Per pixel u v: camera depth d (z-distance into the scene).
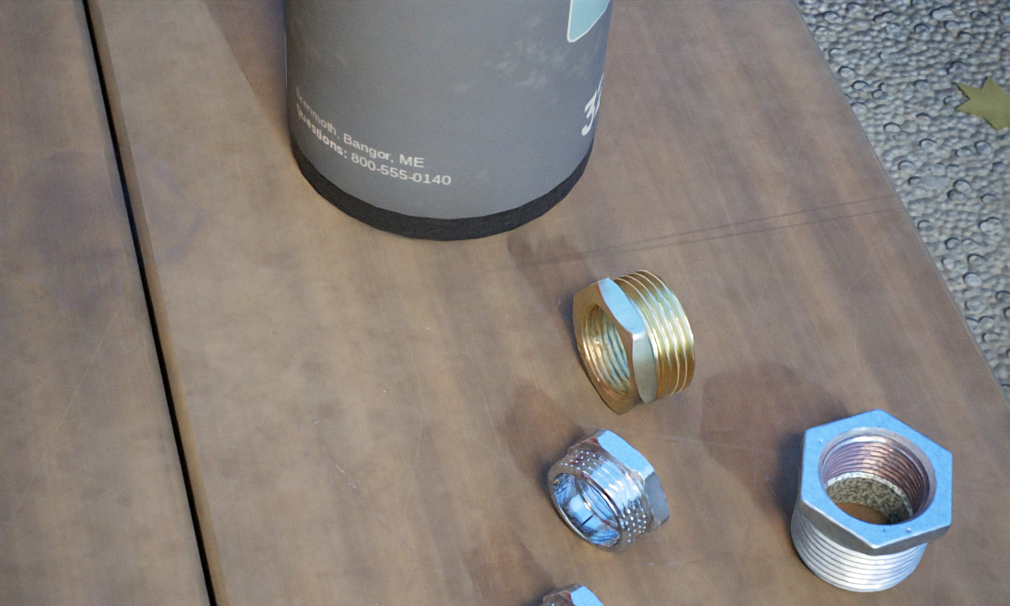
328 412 0.521
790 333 0.548
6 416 0.514
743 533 0.505
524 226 0.567
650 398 0.507
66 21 0.609
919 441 0.490
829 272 0.563
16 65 0.596
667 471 0.516
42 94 0.589
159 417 0.517
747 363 0.540
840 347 0.545
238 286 0.547
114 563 0.488
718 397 0.532
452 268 0.555
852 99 1.881
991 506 0.515
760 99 0.606
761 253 0.566
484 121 0.524
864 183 0.586
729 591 0.494
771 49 0.620
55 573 0.485
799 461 0.490
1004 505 0.515
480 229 0.557
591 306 0.524
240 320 0.539
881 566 0.483
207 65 0.601
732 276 0.560
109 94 0.594
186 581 0.486
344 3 0.503
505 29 0.501
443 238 0.557
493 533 0.500
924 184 1.815
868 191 0.584
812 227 0.573
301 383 0.527
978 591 0.498
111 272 0.547
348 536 0.497
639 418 0.526
